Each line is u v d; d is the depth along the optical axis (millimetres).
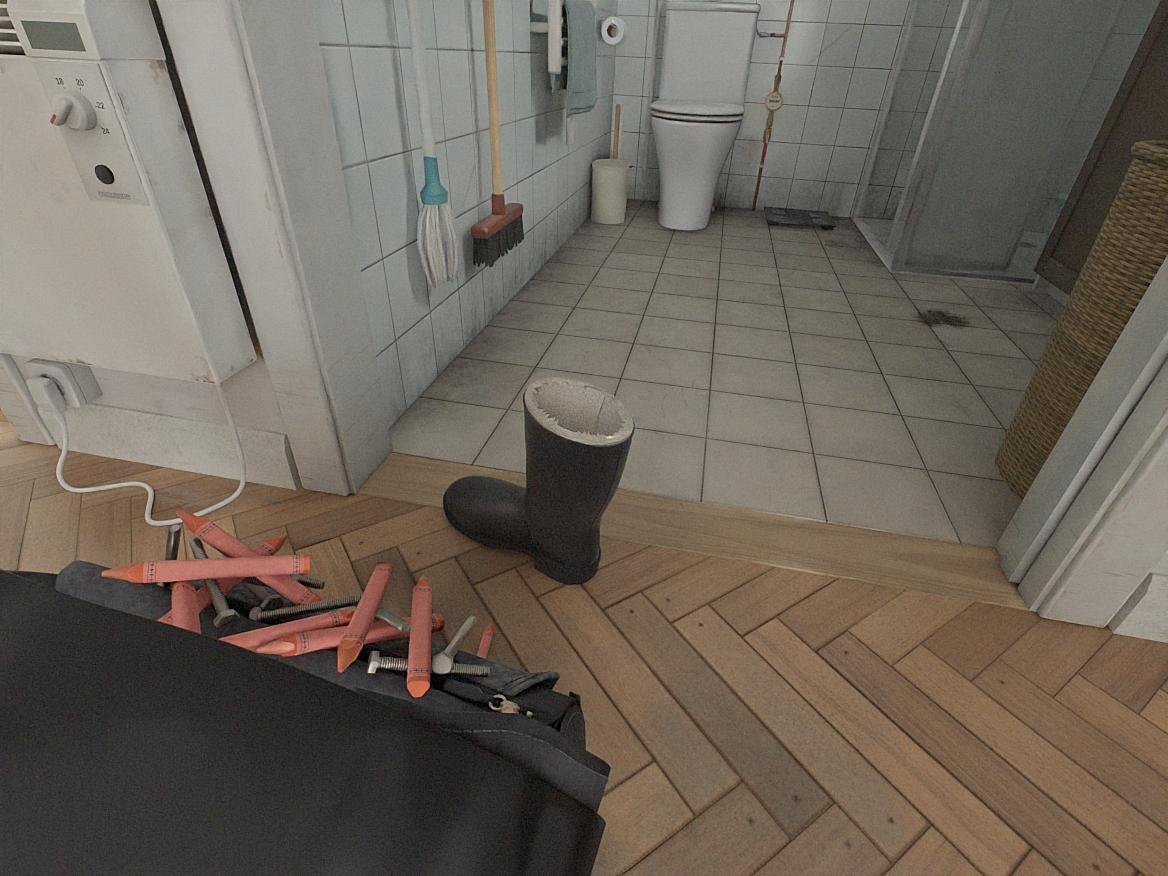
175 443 947
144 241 644
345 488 924
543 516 746
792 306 1745
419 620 337
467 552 846
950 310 1771
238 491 894
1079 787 601
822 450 1100
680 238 2352
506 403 1199
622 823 556
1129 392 655
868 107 2552
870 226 2664
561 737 195
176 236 650
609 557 849
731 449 1090
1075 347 886
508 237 1421
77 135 590
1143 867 542
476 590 787
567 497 705
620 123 2670
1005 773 610
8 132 605
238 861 116
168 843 112
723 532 899
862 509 958
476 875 148
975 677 705
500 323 1548
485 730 166
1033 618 785
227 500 898
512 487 843
